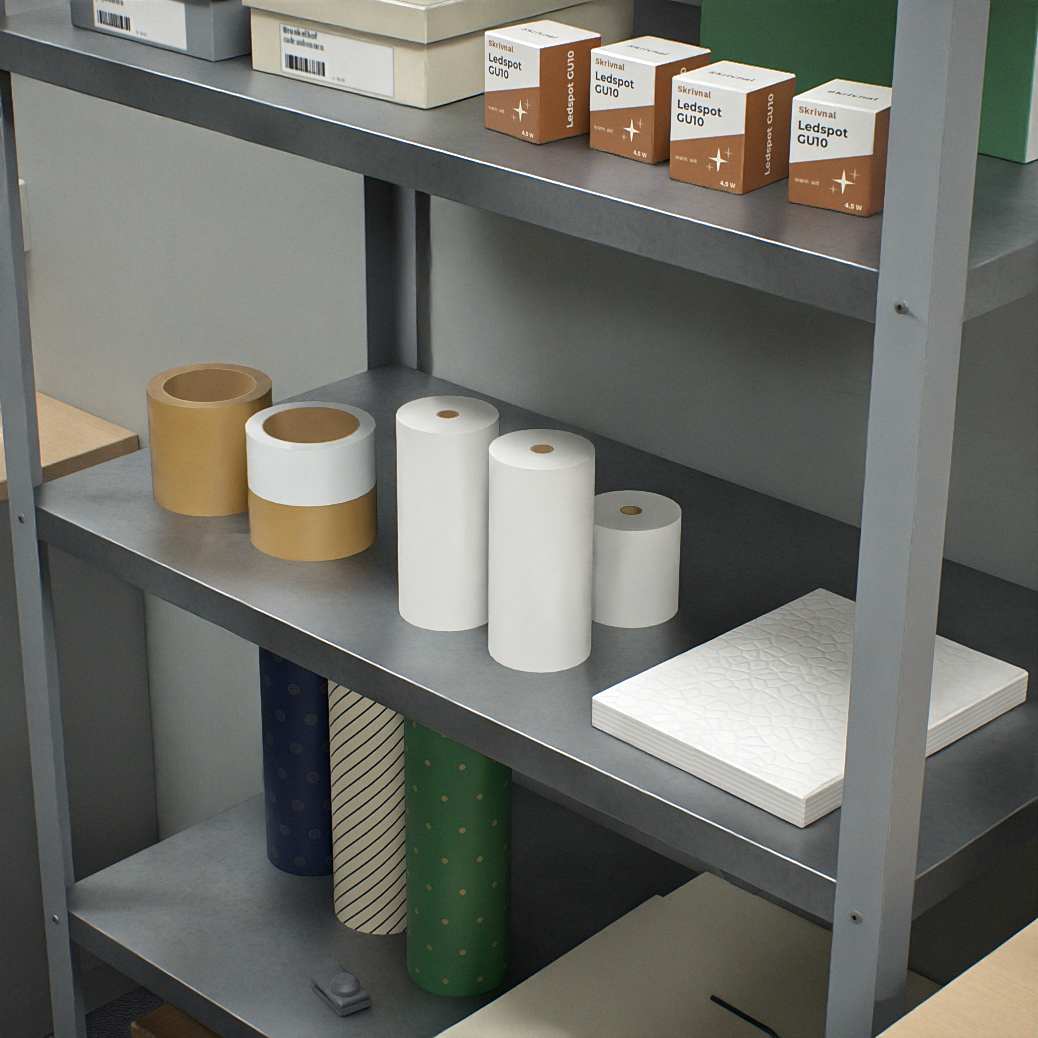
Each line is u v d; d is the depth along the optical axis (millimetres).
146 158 2568
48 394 2829
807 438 2052
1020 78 1548
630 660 1805
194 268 2567
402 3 1655
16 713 2725
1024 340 1873
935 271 1345
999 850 1612
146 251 2616
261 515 1959
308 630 1846
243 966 2140
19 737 2738
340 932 2188
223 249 2524
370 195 2283
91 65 1819
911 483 1396
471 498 1806
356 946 2169
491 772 2022
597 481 2106
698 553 1974
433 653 1813
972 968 1485
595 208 1507
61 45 1841
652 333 2140
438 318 2327
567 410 2242
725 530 2015
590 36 1600
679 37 1877
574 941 2178
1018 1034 1425
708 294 2081
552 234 2189
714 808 1614
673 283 2105
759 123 1493
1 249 1971
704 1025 2032
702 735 1653
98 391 2757
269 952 2159
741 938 2160
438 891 2061
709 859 1610
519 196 1550
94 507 2049
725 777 1629
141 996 2981
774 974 2113
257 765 2758
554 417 2257
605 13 1798
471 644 1826
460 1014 2078
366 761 2115
